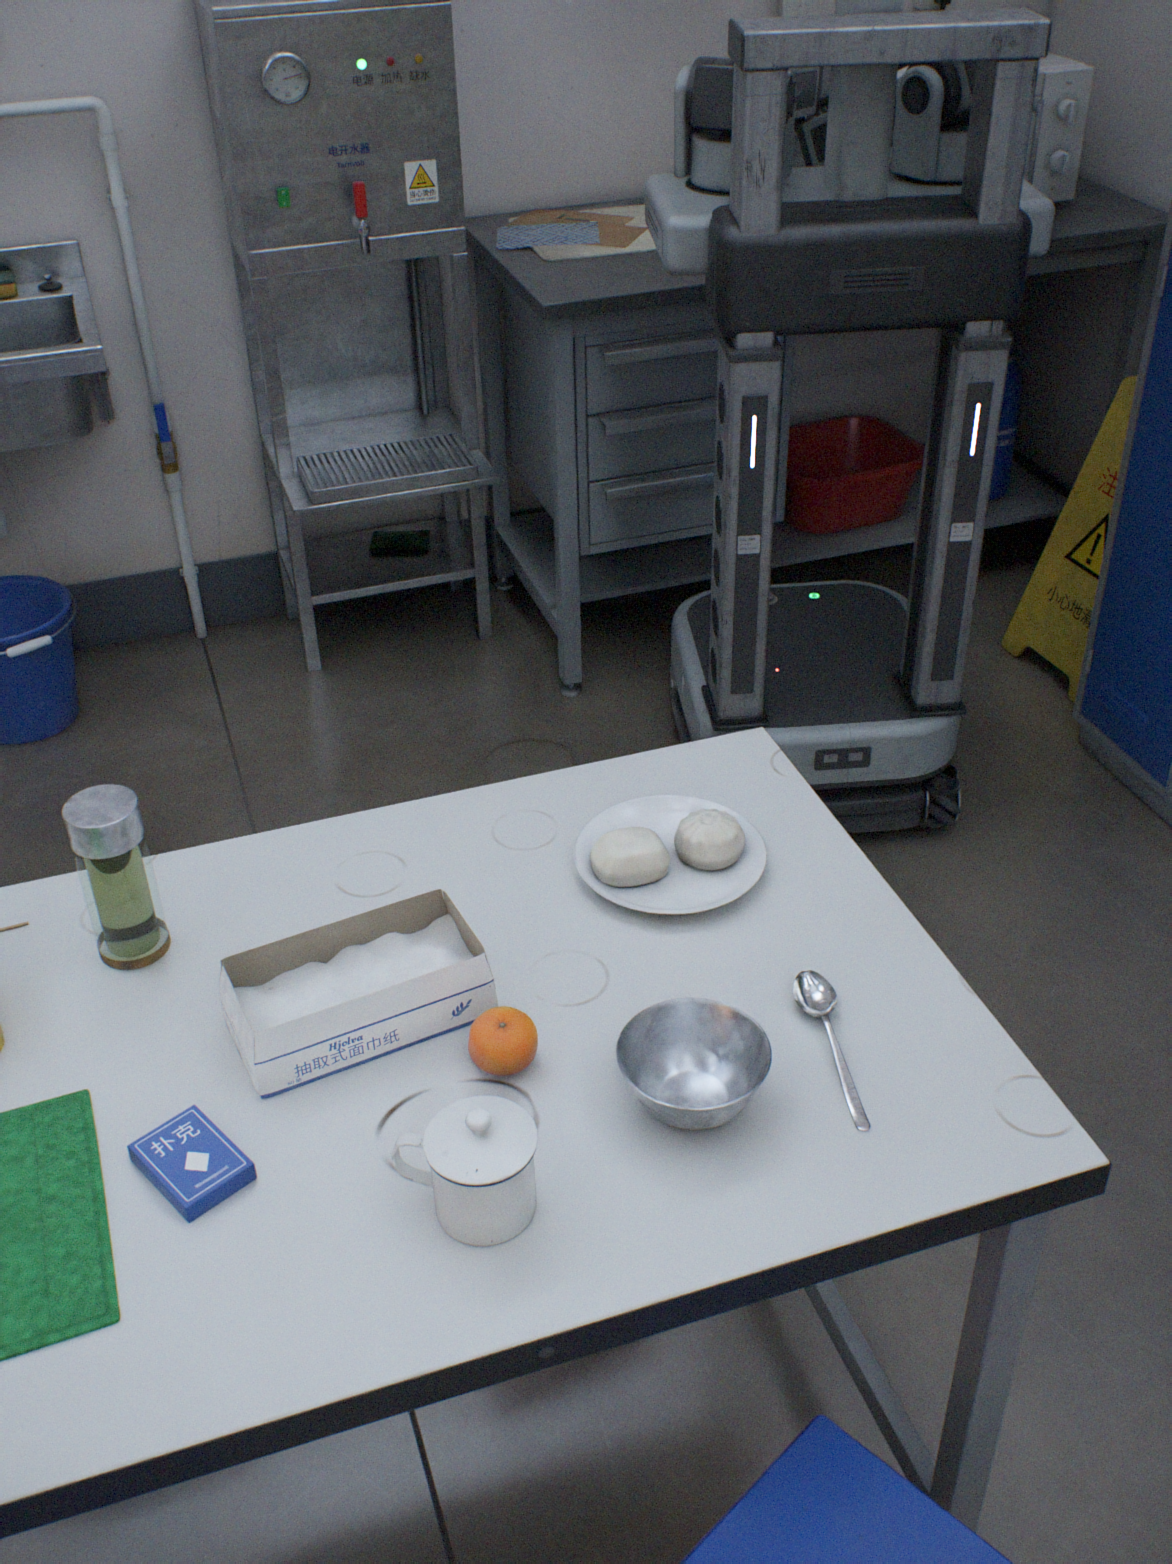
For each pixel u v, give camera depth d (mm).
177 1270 1202
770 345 2310
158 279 3099
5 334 2949
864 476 3400
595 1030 1408
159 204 3024
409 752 3105
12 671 3042
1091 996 2486
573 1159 1284
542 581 3341
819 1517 1326
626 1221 1231
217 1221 1240
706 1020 1354
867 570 3701
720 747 1780
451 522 3556
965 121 2424
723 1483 1825
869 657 2862
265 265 2870
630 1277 1188
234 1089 1358
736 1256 1201
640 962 1482
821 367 3701
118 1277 1198
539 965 1482
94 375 3156
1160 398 2602
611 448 2987
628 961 1483
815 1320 2004
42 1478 1063
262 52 2673
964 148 2375
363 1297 1178
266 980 1430
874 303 2282
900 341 3733
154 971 1486
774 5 3199
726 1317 2011
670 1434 1877
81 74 2858
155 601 3466
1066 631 3212
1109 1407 1894
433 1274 1194
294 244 2866
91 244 3023
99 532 3345
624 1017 1421
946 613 2586
